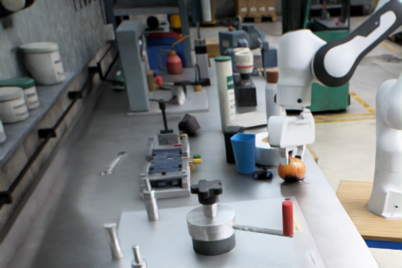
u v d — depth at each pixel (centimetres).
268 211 122.3
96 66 214.1
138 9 267.4
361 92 597.1
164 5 274.2
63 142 156.4
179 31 577.2
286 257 104.1
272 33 999.4
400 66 721.3
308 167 150.0
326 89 505.3
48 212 126.5
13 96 98.8
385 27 120.6
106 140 173.4
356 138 455.5
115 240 102.7
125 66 189.2
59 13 170.1
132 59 188.5
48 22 155.9
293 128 132.4
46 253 109.5
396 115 141.8
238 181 141.7
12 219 112.2
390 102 142.3
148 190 115.4
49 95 119.2
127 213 122.3
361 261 105.2
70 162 156.0
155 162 146.4
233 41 413.7
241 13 1084.8
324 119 506.4
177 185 134.0
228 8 1198.2
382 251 287.4
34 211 123.9
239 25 421.8
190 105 205.8
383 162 157.6
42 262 106.4
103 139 174.3
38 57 124.5
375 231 155.7
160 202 130.7
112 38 261.5
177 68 260.0
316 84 500.9
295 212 121.6
